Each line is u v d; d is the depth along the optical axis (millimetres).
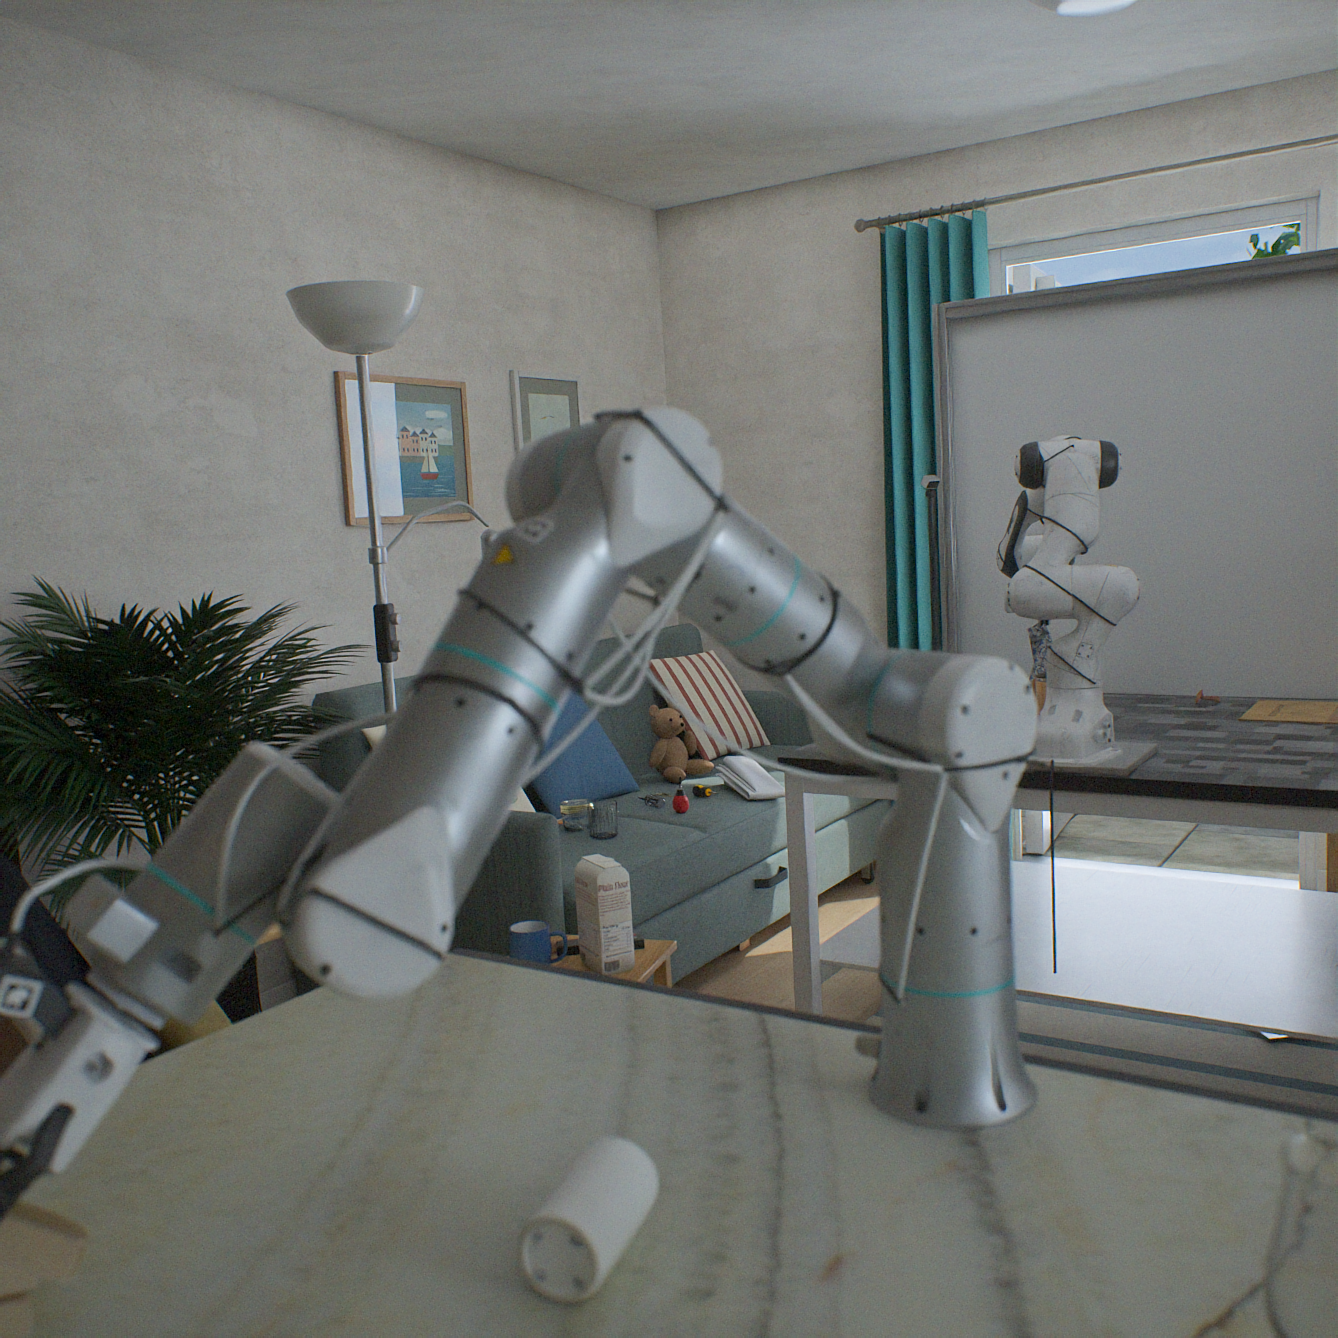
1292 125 3728
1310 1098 2694
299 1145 1226
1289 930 3030
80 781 2597
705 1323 922
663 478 962
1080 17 3147
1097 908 3268
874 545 4590
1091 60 3467
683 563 1078
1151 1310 908
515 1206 1095
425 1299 970
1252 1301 912
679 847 3366
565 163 4178
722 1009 1501
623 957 2553
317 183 3515
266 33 2956
